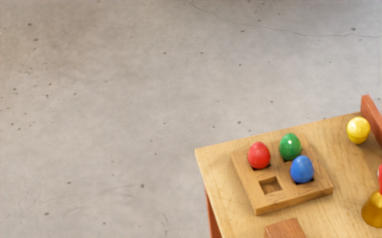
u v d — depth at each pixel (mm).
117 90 2965
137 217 2554
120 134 2810
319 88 2874
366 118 1516
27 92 3004
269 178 1426
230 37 3110
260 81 2926
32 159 2768
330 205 1396
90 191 2646
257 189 1409
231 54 3042
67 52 3141
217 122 2805
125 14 3270
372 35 3043
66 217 2581
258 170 1439
